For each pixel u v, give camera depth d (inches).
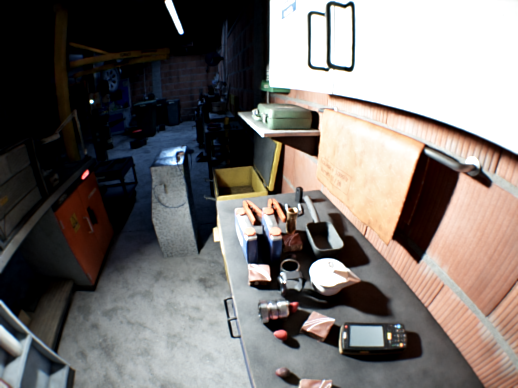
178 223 65.80
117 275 60.72
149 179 127.63
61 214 41.45
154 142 207.69
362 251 24.33
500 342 6.79
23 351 15.87
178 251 70.64
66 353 31.72
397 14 7.06
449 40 5.07
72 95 163.11
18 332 18.76
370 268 21.80
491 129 4.55
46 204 34.84
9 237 21.67
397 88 8.89
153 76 262.38
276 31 23.13
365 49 10.27
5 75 47.53
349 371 12.11
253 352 14.25
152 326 46.79
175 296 56.75
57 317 35.45
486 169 10.21
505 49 2.85
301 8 15.97
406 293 18.02
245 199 35.36
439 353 11.20
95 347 36.77
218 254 73.58
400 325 14.03
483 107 4.67
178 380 34.75
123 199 90.19
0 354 11.15
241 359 41.29
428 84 6.98
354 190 23.01
